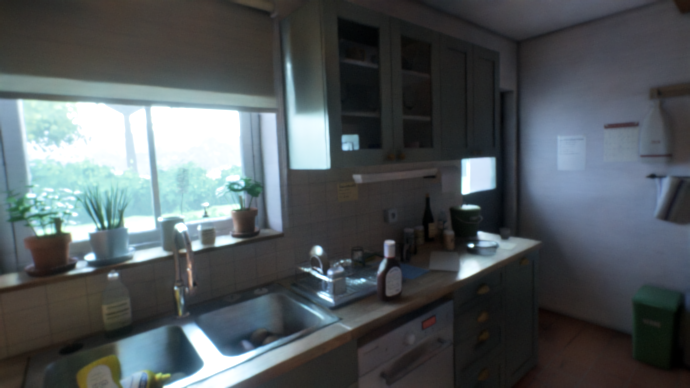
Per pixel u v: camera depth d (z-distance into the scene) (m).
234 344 1.374
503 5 2.341
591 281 2.844
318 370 1.086
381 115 1.574
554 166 2.986
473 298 1.685
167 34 1.293
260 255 1.591
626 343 2.552
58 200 1.209
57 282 1.113
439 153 1.862
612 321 2.755
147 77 1.255
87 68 1.143
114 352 1.122
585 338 2.642
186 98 1.343
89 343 1.121
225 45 1.433
